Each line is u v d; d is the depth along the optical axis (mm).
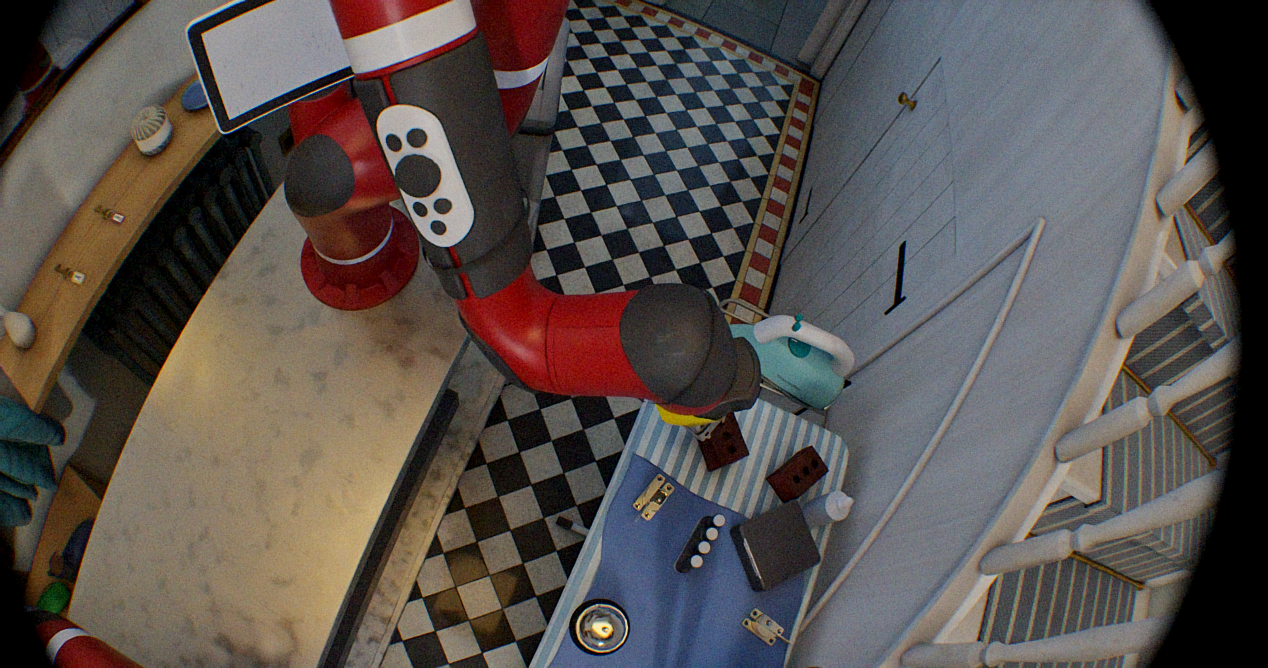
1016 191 720
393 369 858
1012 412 578
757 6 2998
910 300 993
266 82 502
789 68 2763
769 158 2417
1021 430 547
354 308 876
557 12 488
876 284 1197
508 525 1614
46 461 809
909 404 852
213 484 720
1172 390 323
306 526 733
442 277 429
